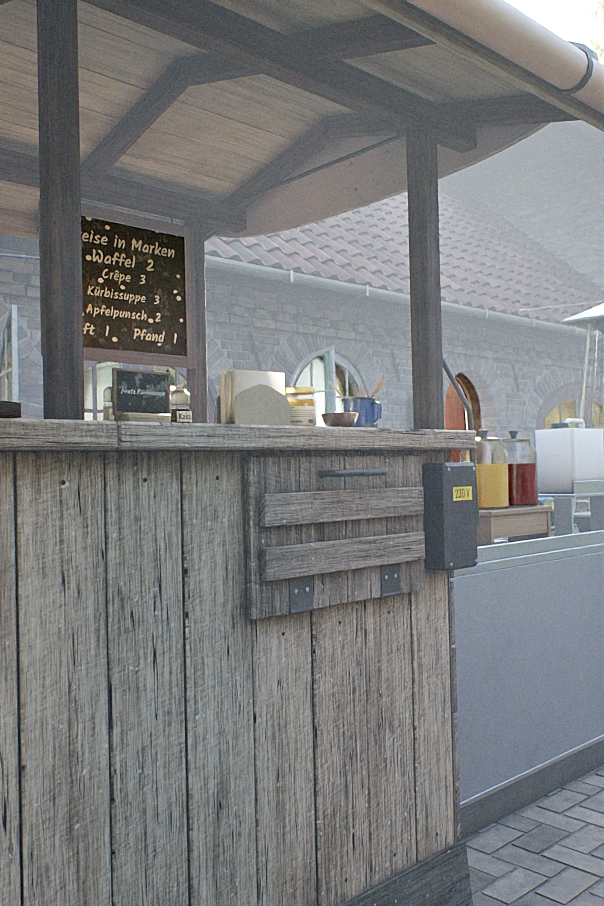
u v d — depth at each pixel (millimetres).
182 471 1461
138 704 1386
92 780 1323
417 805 1863
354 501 1689
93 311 2368
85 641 1322
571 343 10678
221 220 2717
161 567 1425
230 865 1503
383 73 1950
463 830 2639
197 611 1470
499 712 2786
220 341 6876
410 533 1808
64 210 1329
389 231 9534
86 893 1310
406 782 1840
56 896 1276
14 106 2136
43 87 1339
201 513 1482
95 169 2375
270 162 2611
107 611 1357
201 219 2664
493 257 11008
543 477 3282
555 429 3246
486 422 9625
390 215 10333
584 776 3150
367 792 1751
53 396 1318
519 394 9878
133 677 1381
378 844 1773
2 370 5516
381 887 1754
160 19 1482
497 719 2777
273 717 1585
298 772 1624
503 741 2797
